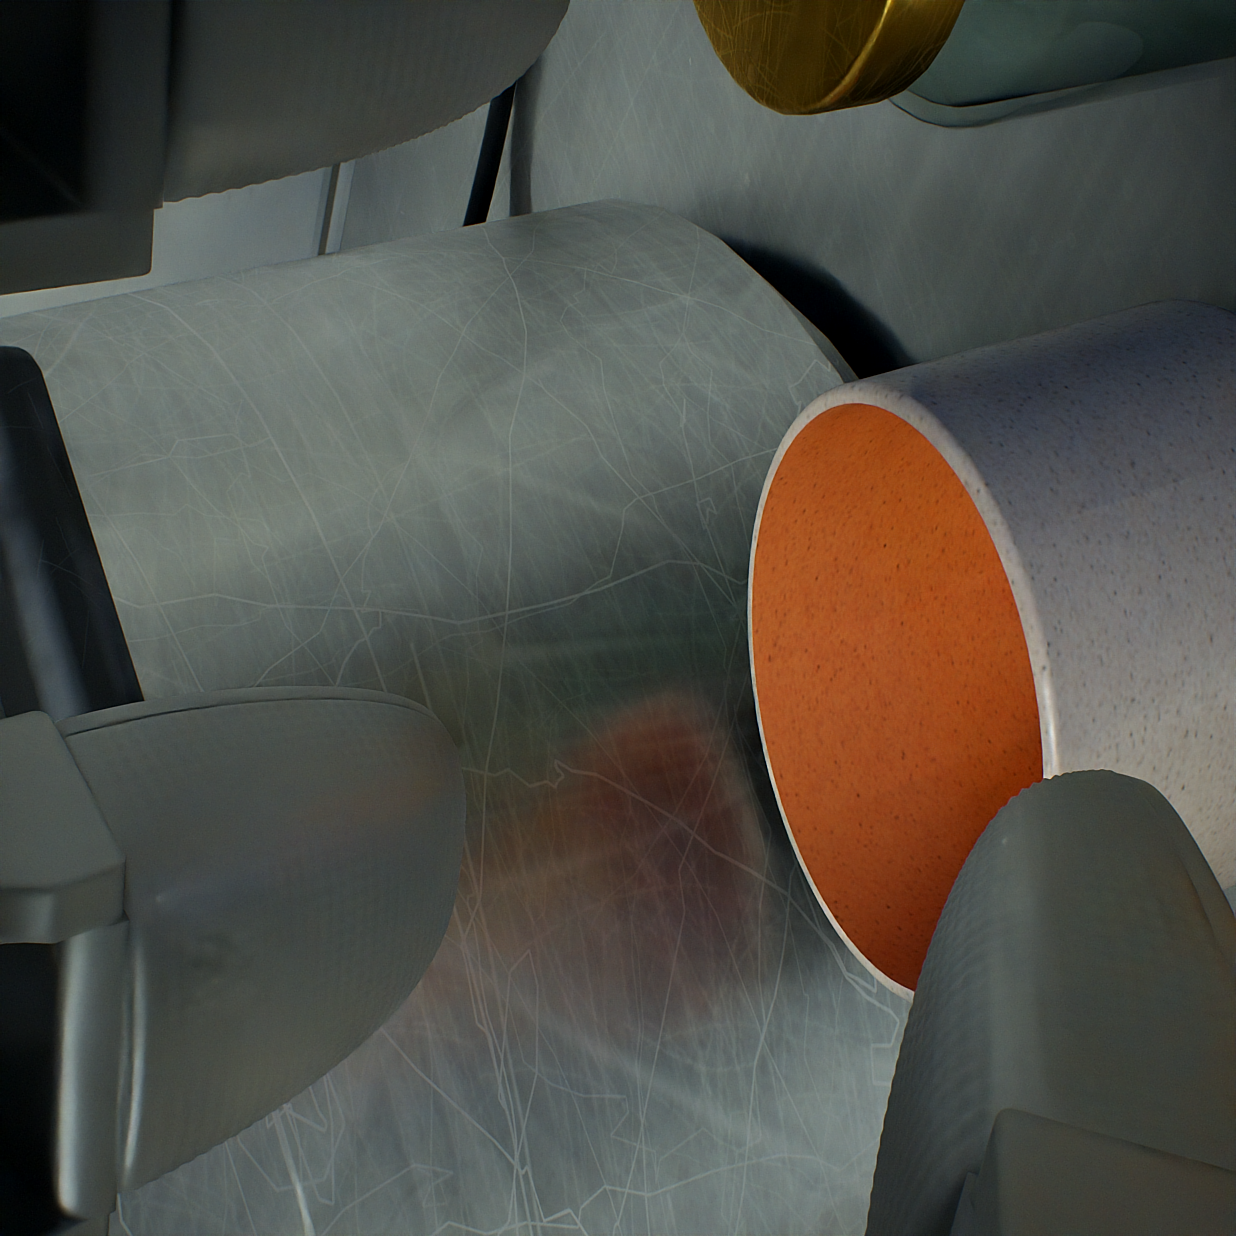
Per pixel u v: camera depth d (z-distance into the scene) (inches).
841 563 13.79
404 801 5.43
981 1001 3.39
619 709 13.56
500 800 12.99
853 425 12.97
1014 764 14.42
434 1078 12.32
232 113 3.98
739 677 14.00
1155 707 11.29
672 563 14.23
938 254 15.95
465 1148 12.33
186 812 5.02
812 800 13.63
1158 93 13.59
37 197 3.94
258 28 3.92
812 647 13.79
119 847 4.76
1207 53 13.15
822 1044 13.63
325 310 15.44
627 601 13.96
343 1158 11.98
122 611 12.73
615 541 14.18
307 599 13.18
